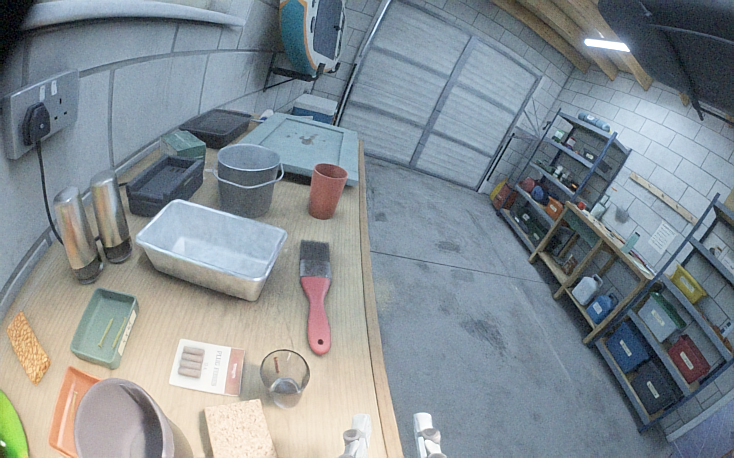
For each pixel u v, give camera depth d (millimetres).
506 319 2062
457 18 2606
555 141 3200
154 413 123
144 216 275
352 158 725
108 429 70
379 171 3264
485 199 4324
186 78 413
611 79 2734
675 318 1665
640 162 2435
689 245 1897
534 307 2392
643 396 1713
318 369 291
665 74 924
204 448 149
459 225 3038
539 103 3690
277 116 760
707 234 1725
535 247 3251
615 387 1953
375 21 2370
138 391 98
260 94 1104
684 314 1847
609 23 859
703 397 1473
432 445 148
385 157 3646
